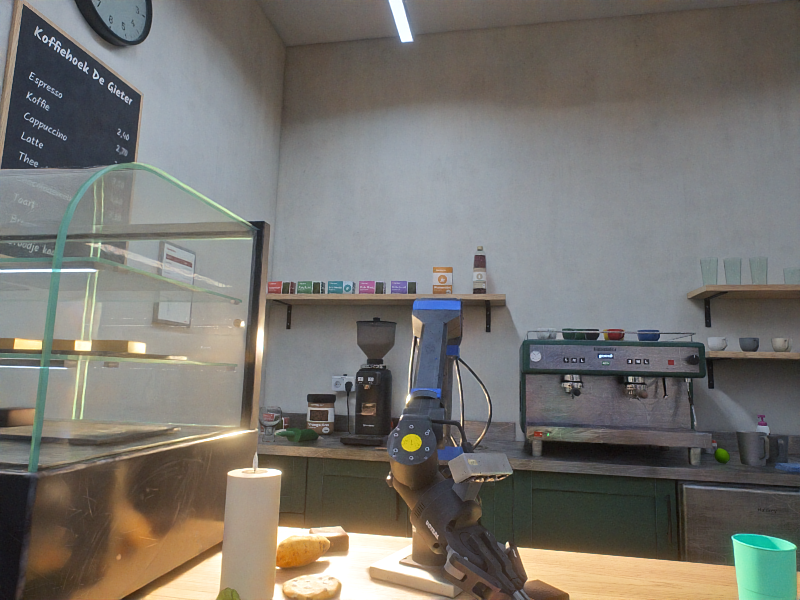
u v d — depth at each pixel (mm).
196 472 868
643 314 2734
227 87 2631
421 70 3148
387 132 3133
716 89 2822
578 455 2279
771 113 2755
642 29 2939
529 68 3028
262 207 3014
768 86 2776
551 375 2422
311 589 761
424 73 3142
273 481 763
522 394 2440
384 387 2578
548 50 3022
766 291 2428
